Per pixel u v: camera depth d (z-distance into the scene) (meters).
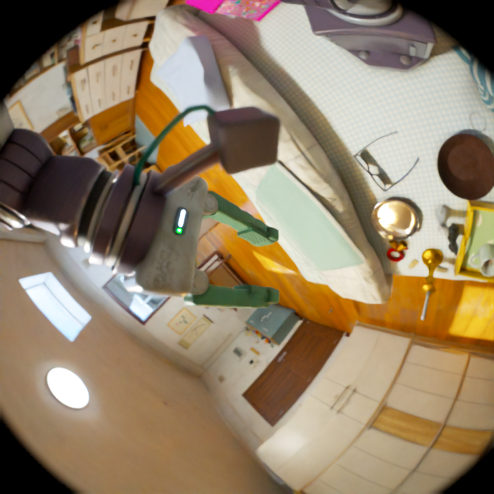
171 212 0.090
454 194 0.247
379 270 0.599
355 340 1.953
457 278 0.402
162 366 2.871
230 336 4.136
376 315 1.795
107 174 0.064
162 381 2.340
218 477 0.827
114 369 1.596
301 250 0.779
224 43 0.234
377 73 0.185
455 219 0.309
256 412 2.293
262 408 2.319
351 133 0.376
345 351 1.917
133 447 0.674
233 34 0.223
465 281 0.715
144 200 0.068
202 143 1.522
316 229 0.584
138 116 1.689
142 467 0.496
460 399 0.539
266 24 0.165
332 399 1.493
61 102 0.532
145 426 1.079
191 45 0.186
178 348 3.436
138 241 0.070
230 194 1.949
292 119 0.385
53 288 1.673
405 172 0.351
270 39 0.218
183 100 0.435
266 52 0.267
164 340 3.269
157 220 0.074
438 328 1.151
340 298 2.077
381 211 0.497
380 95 0.233
